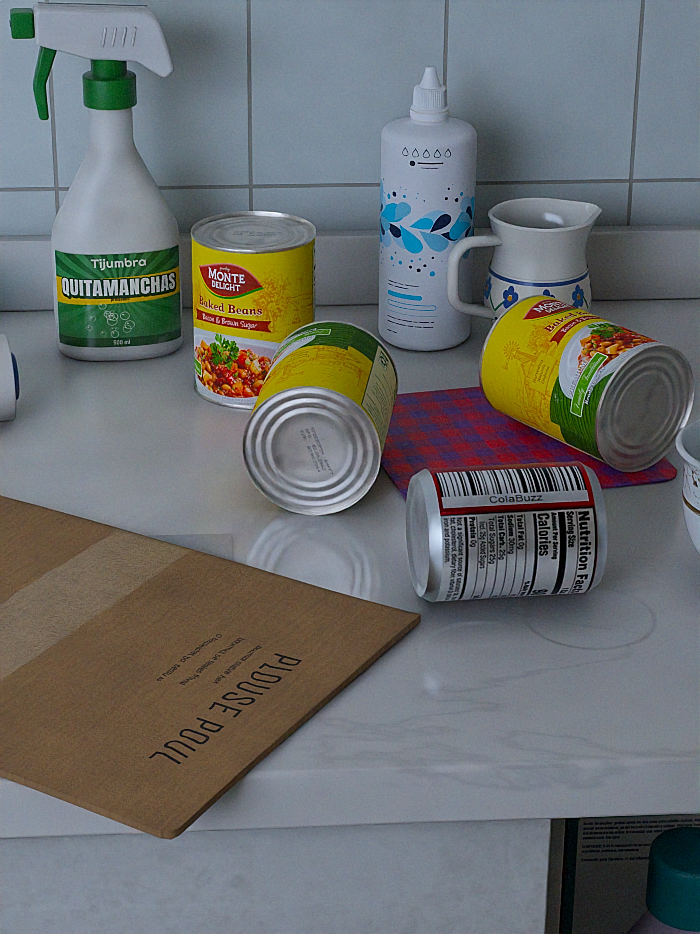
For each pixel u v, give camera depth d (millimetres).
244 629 1045
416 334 1388
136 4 1391
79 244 1340
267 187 1448
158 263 1353
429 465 1230
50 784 922
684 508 1081
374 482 1213
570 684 1010
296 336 1227
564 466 1073
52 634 1039
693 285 1486
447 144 1337
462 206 1360
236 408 1308
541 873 995
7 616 1055
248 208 1453
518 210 1396
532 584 1061
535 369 1225
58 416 1295
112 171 1330
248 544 1141
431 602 1083
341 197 1455
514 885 997
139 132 1426
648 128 1452
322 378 1155
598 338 1211
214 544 1138
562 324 1231
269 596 1077
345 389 1152
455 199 1354
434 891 995
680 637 1053
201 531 1154
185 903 987
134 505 1183
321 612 1062
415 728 973
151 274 1354
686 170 1466
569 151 1454
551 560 1053
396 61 1419
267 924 995
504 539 1046
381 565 1120
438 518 1042
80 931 989
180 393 1329
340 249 1456
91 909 984
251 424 1158
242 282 1274
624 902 1328
